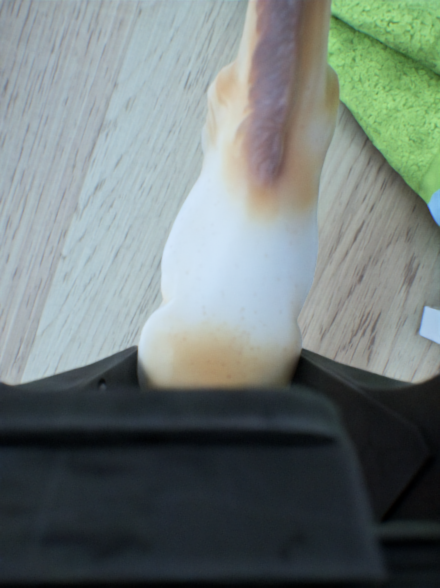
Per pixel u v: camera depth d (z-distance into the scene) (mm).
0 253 234
